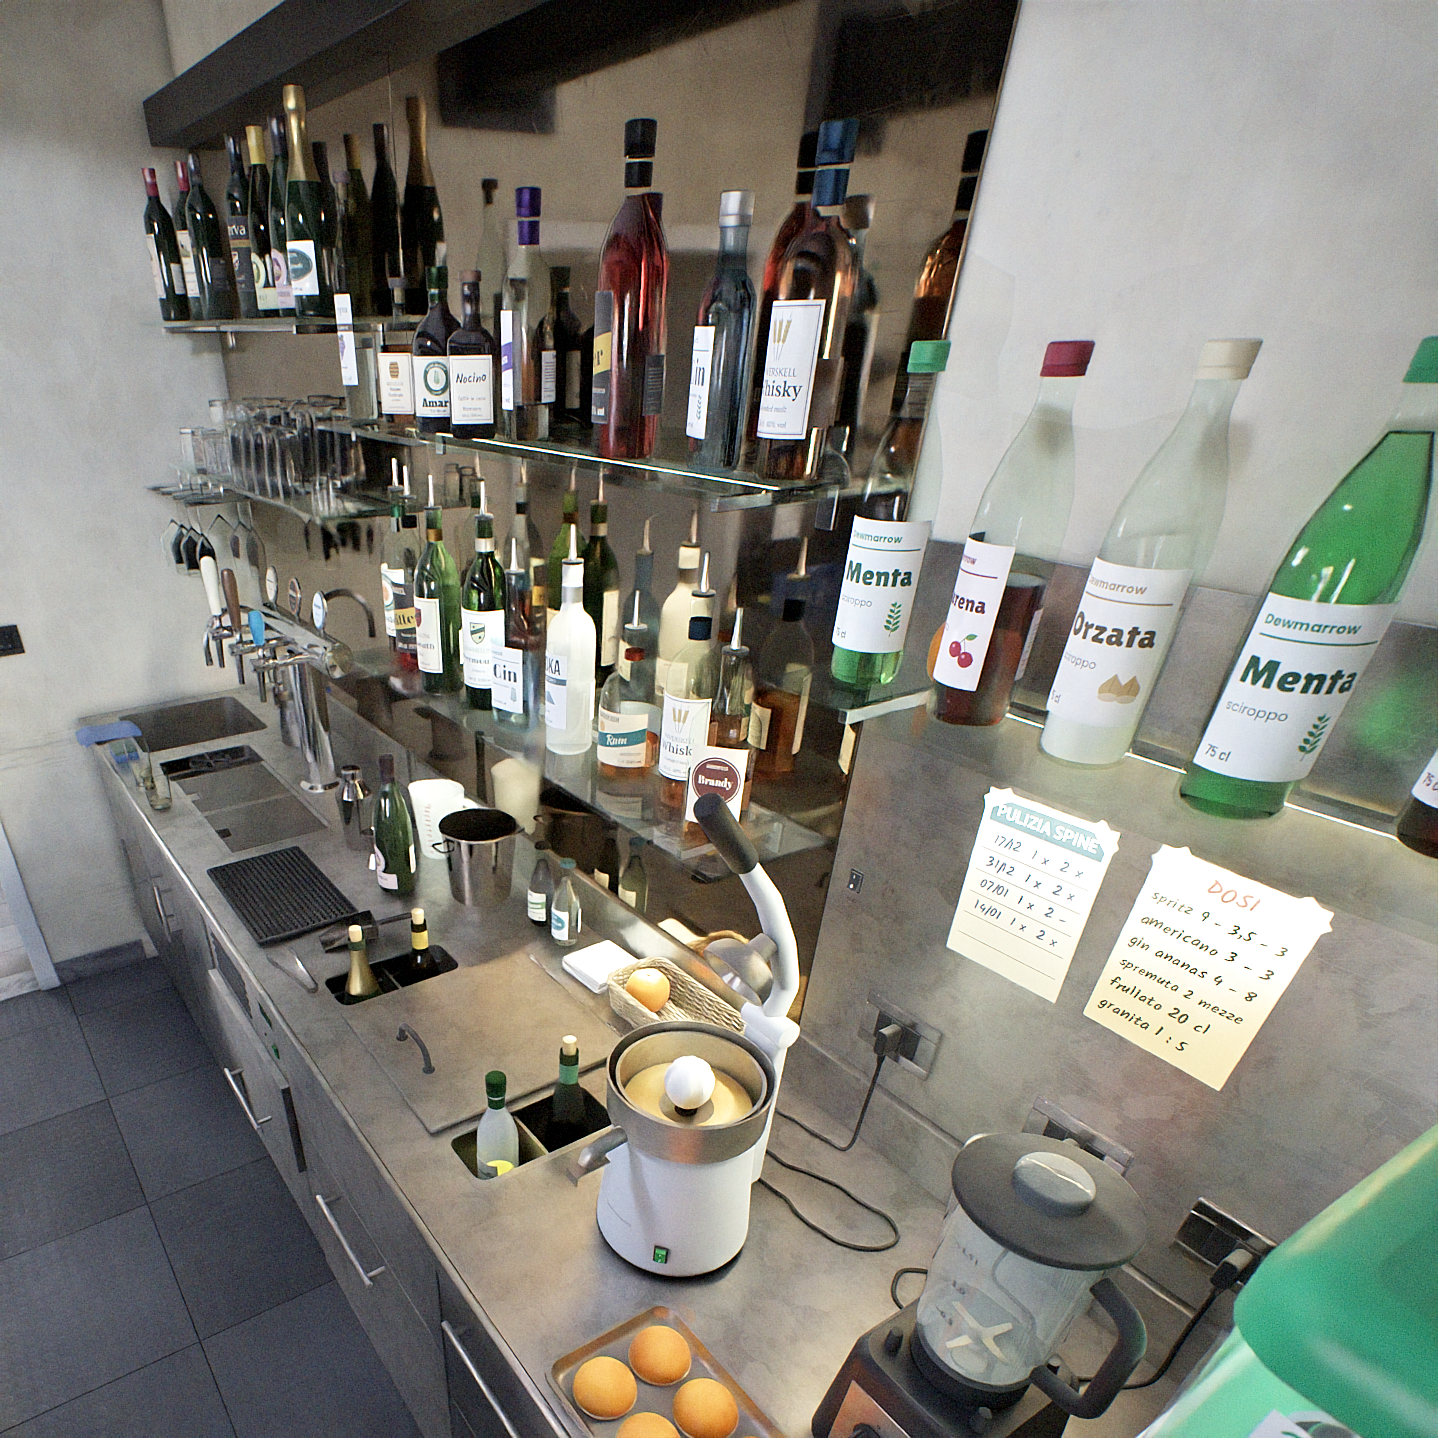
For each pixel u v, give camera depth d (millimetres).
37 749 2961
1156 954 948
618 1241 1213
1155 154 759
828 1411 985
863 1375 920
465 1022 1632
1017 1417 862
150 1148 2713
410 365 1575
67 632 2838
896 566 902
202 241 2199
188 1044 3101
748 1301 1176
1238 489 778
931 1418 864
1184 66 729
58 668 2875
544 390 1338
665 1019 1643
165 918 2489
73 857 3192
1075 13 776
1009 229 862
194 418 2725
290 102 1630
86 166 2345
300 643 2186
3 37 2172
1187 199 750
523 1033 1604
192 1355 2165
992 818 1058
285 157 1768
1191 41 721
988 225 876
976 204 879
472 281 1353
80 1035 3150
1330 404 716
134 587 2869
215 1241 2434
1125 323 809
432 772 2307
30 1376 2128
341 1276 2095
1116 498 855
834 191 874
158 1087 2929
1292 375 729
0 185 2285
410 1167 1373
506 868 1935
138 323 2549
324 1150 1789
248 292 2069
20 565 2690
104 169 2364
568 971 1766
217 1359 2156
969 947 1140
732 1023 1559
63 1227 2480
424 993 1704
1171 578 704
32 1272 2363
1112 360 825
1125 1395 1064
